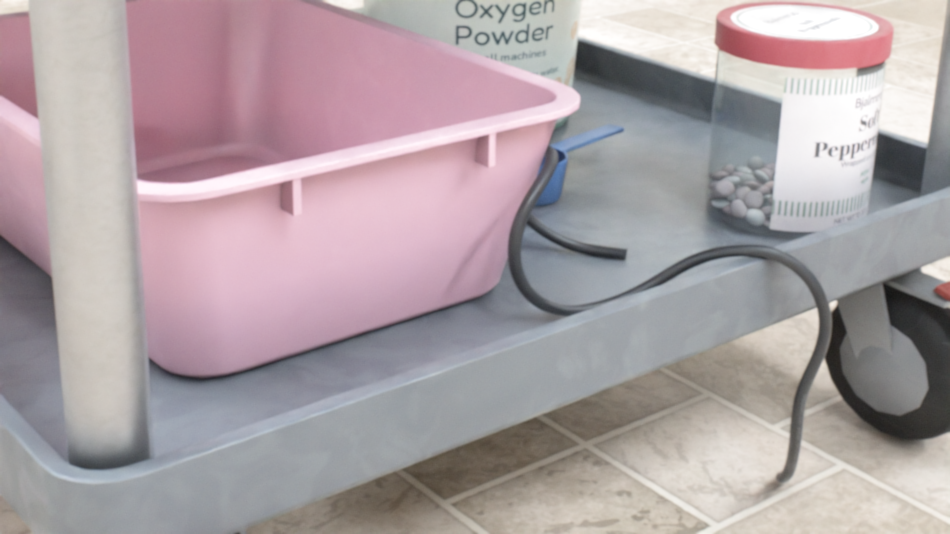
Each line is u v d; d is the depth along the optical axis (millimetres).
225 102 886
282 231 593
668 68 1004
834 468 803
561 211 812
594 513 757
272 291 606
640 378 900
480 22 887
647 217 806
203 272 579
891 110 1449
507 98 709
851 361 833
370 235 626
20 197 692
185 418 586
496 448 818
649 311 642
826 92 748
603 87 1049
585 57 1071
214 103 882
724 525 748
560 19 914
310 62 845
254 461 526
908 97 1494
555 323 614
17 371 622
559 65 928
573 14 927
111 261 479
